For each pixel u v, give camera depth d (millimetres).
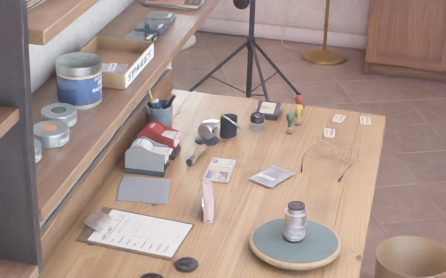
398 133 4533
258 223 2185
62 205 2090
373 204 3875
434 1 4963
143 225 2151
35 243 1319
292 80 5122
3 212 1309
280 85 5049
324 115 2771
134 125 2547
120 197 2275
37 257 1329
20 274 1310
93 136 1686
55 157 1604
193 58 5385
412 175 4129
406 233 3664
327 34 5645
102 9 2224
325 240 2072
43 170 1558
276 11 5672
